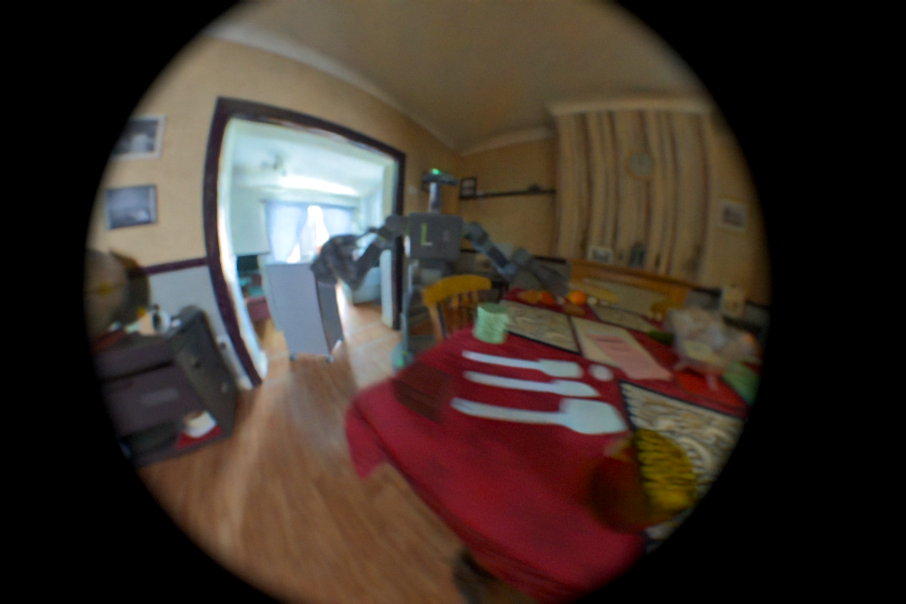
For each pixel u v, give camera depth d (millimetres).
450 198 2040
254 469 298
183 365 251
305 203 3043
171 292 325
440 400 161
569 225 1106
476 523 62
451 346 351
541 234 1573
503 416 169
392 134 1164
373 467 266
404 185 1415
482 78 728
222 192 476
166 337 202
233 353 634
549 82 587
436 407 165
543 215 1508
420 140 1416
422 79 792
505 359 290
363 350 1395
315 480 370
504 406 192
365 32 343
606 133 634
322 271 208
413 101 1055
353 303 2438
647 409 106
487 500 81
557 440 125
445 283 649
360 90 789
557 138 935
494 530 54
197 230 401
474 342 367
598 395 170
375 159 1294
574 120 766
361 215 4375
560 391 191
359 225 3768
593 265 969
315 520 222
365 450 238
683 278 472
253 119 430
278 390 777
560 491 71
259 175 1866
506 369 271
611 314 501
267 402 661
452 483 100
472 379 244
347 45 409
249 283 2364
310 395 819
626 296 843
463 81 788
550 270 510
